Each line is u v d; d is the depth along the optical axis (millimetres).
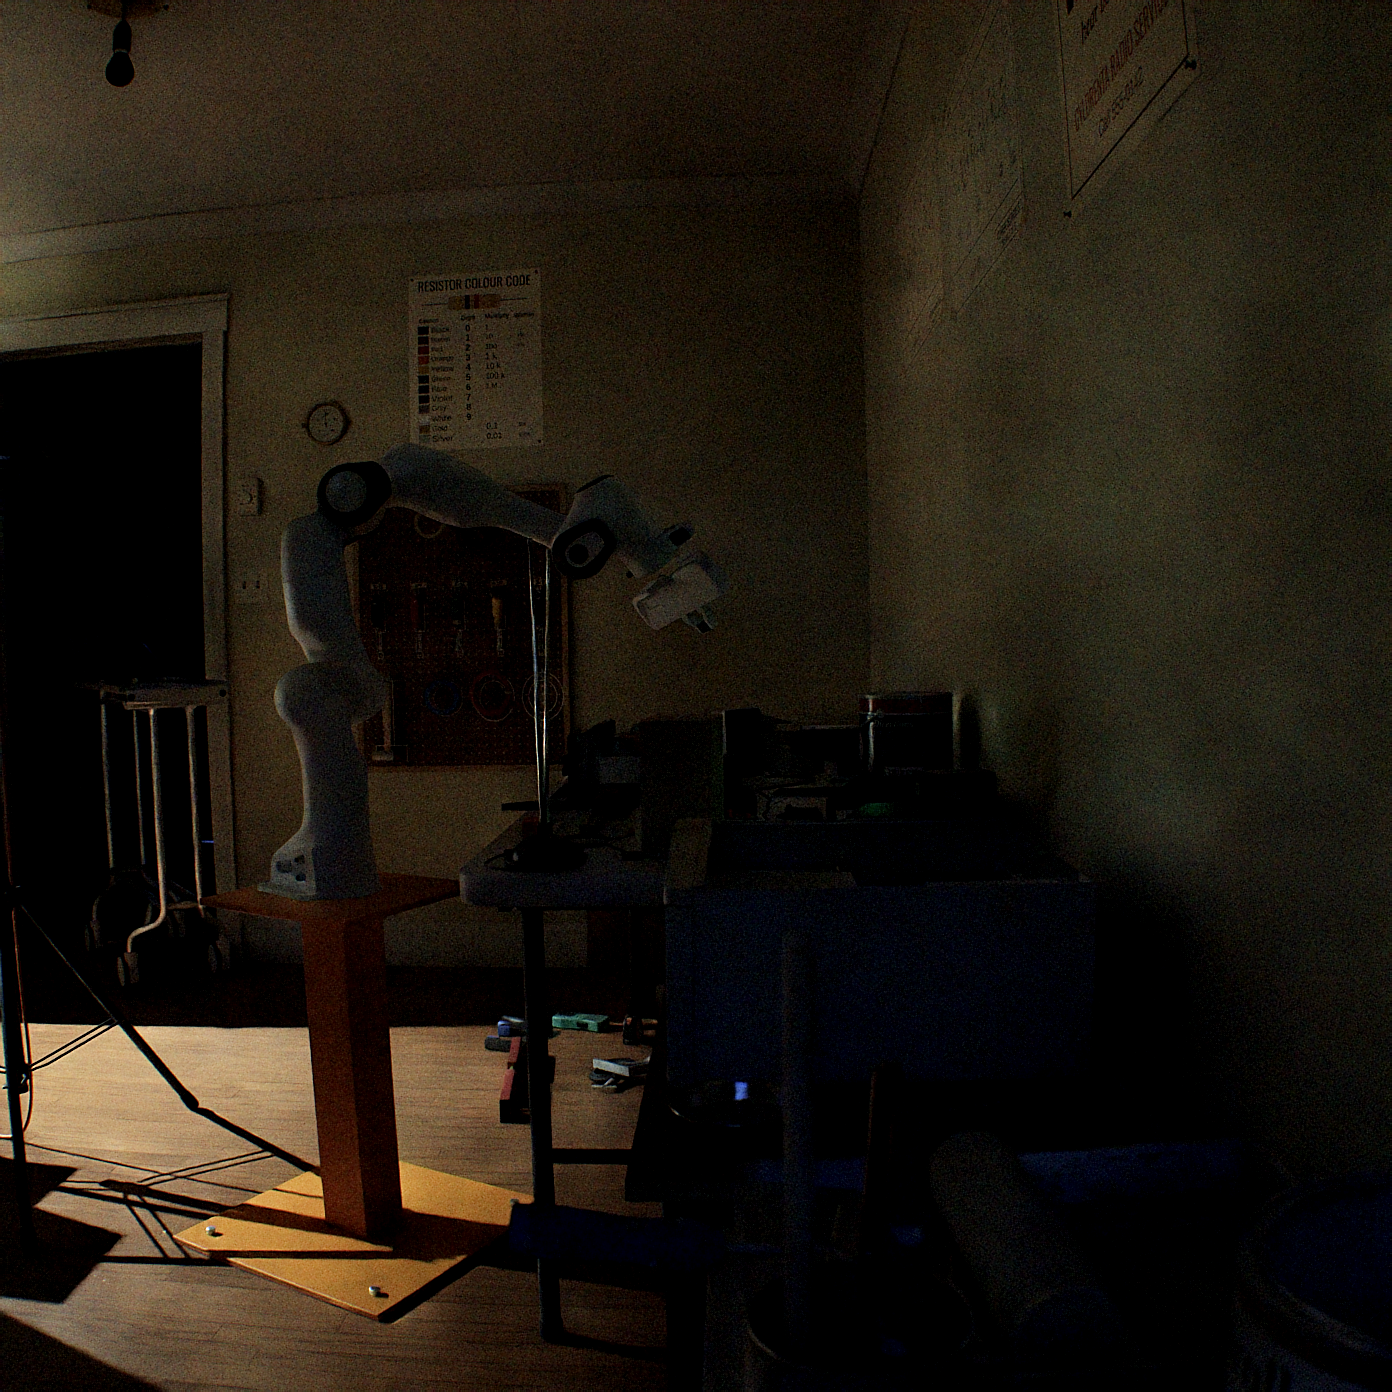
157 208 3739
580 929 3940
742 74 2986
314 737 2013
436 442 3883
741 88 3074
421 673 3908
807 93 3105
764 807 2197
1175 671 1131
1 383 2249
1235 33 883
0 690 2356
